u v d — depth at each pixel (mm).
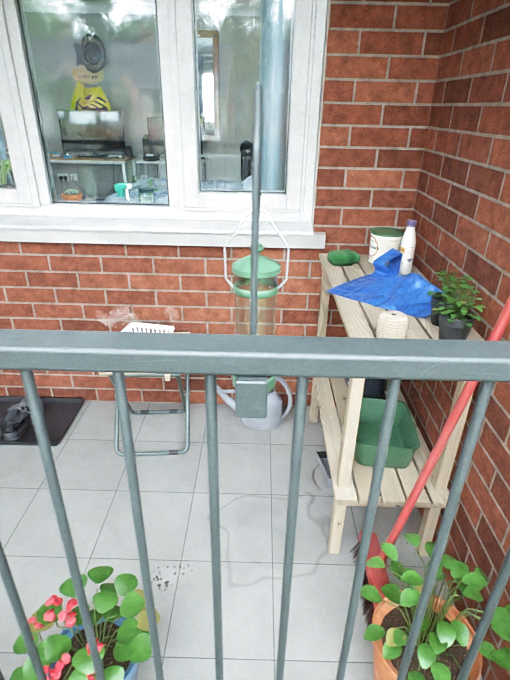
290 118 1767
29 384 535
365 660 1256
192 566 1501
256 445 2043
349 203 1862
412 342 521
